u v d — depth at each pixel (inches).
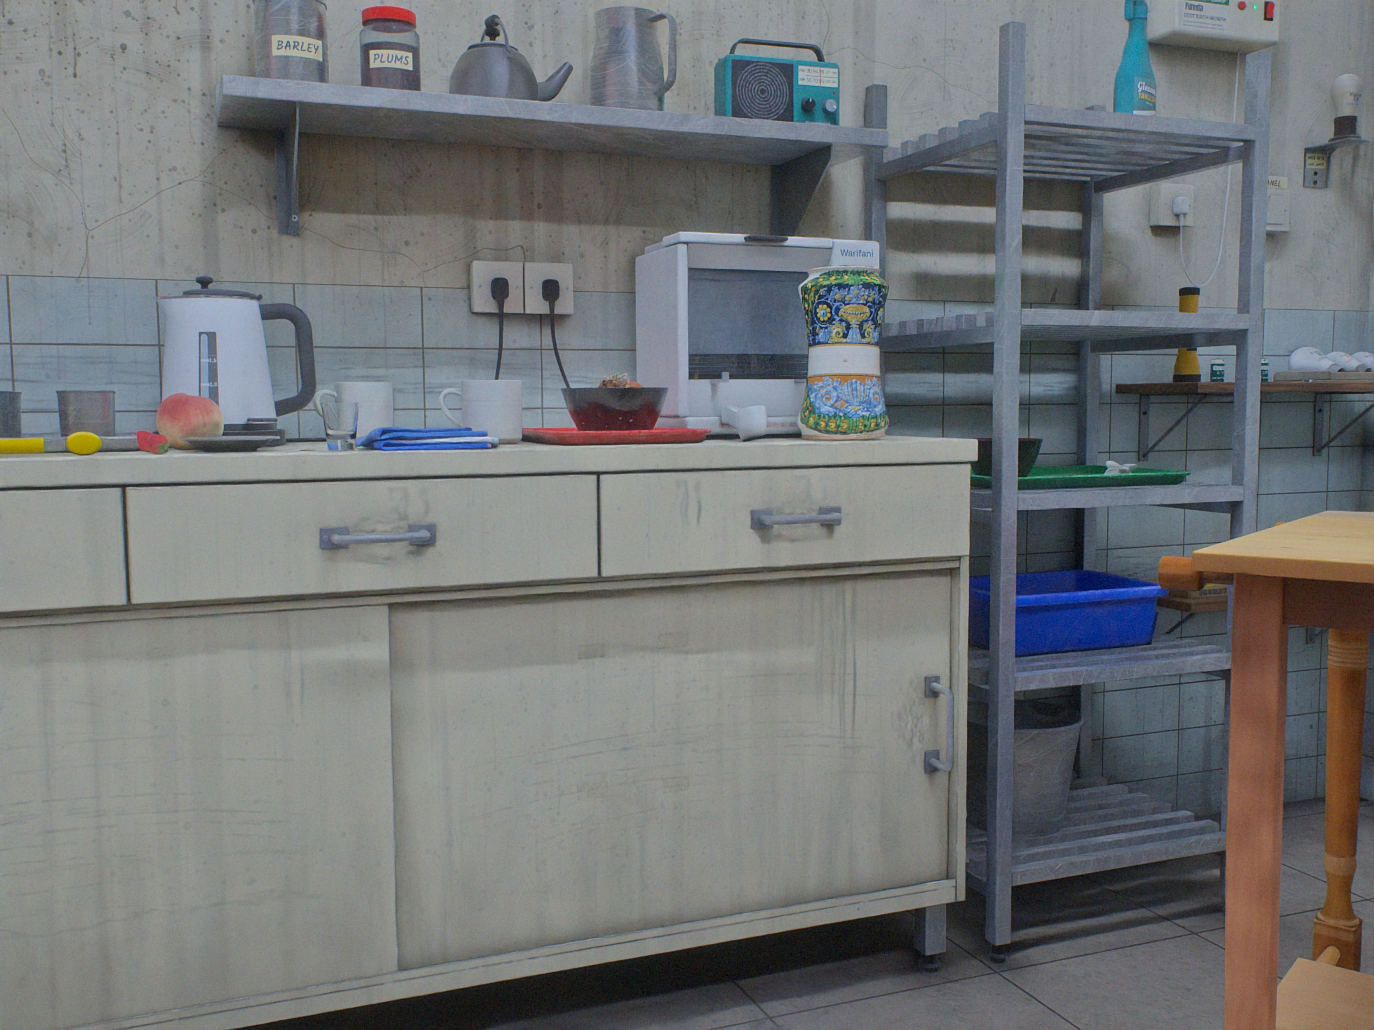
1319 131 110.07
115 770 61.97
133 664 61.85
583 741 71.34
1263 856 51.79
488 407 72.65
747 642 74.61
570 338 87.22
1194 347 91.19
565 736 70.93
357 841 66.51
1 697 59.89
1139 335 94.23
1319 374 103.66
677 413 79.98
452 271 83.93
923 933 81.08
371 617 65.82
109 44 75.55
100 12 75.25
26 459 58.63
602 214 87.35
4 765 60.18
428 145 82.72
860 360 76.09
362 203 81.50
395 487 64.90
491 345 85.27
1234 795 52.30
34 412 75.64
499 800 69.84
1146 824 92.15
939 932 81.18
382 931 67.36
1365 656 65.92
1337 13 109.72
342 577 64.31
